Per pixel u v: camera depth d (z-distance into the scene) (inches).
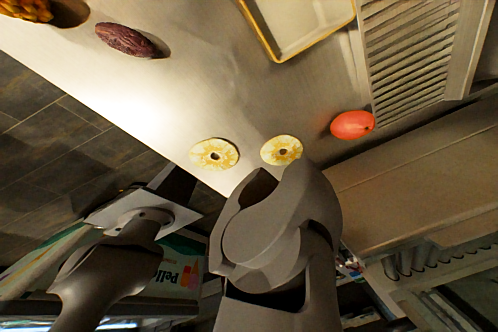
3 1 3.75
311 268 2.83
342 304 60.39
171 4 5.06
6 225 49.66
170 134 7.64
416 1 5.87
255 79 6.89
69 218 52.89
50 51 5.18
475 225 5.00
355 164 9.52
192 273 52.26
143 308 36.10
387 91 8.37
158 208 11.36
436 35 6.75
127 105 6.54
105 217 11.01
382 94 8.42
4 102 31.60
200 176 9.59
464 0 6.09
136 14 5.05
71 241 34.48
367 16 5.86
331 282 3.05
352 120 7.51
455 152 7.21
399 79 7.70
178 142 7.97
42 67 5.37
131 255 8.46
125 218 10.65
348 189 8.15
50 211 49.69
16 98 31.58
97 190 48.36
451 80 8.10
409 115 9.13
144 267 8.43
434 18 6.34
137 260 8.44
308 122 8.75
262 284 2.72
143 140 7.56
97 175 45.30
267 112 7.93
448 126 8.75
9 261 59.89
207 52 5.99
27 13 4.11
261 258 2.85
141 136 7.43
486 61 7.21
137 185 47.26
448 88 8.44
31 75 29.98
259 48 6.24
